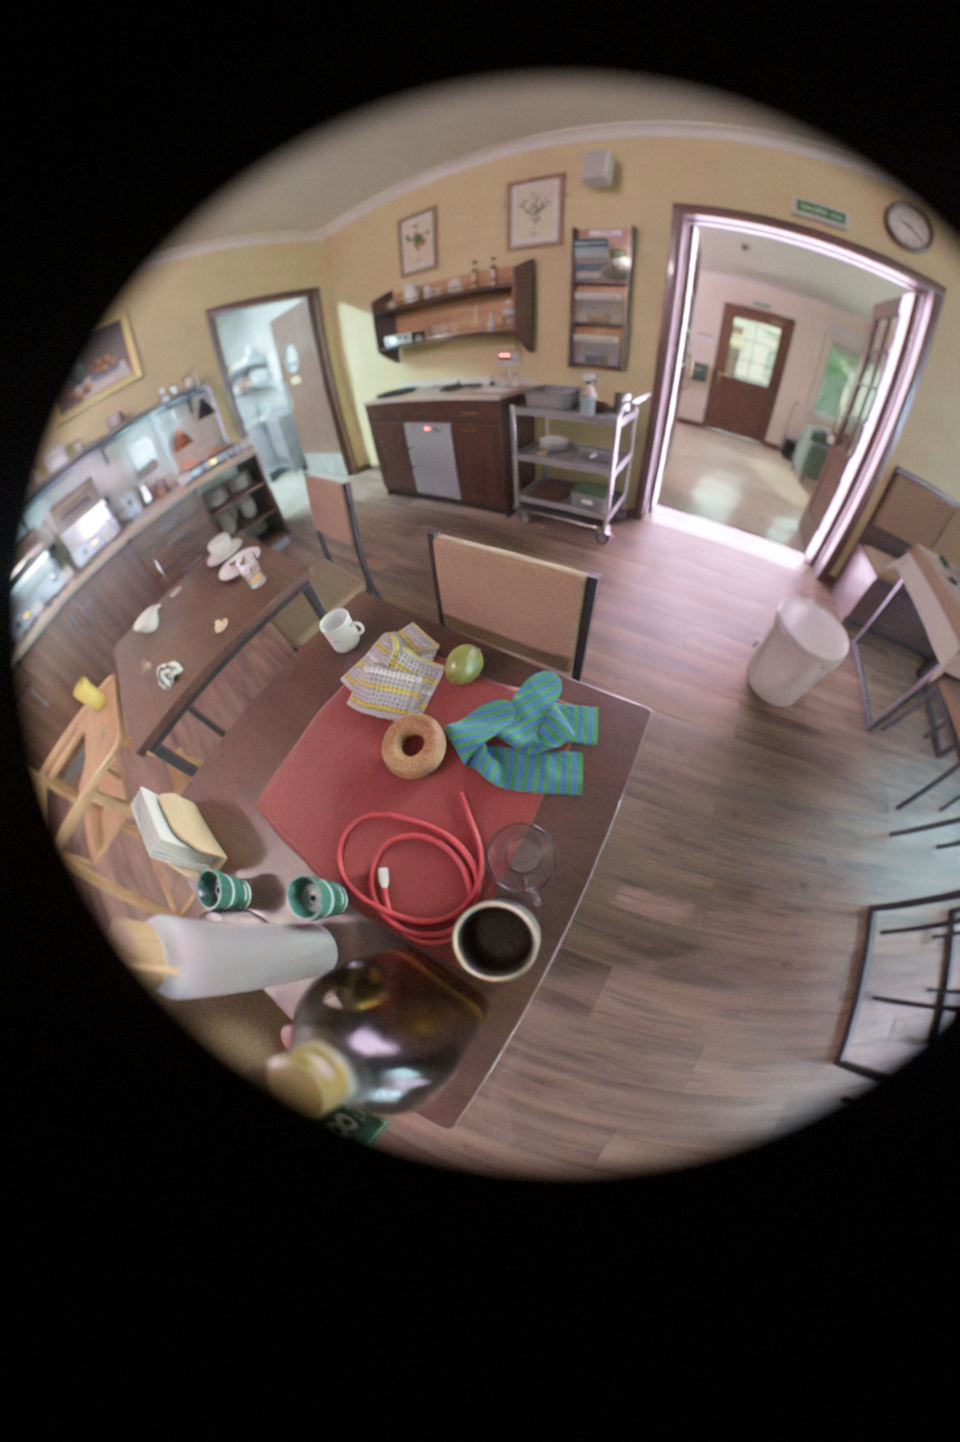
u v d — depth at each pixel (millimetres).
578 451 2063
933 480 1178
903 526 1419
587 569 1975
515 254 1333
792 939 680
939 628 859
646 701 1376
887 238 469
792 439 4228
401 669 534
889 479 1359
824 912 720
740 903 806
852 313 2495
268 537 2083
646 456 2060
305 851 328
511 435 1827
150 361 752
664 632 1648
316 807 376
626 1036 524
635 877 901
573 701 533
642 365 1651
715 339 3866
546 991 638
